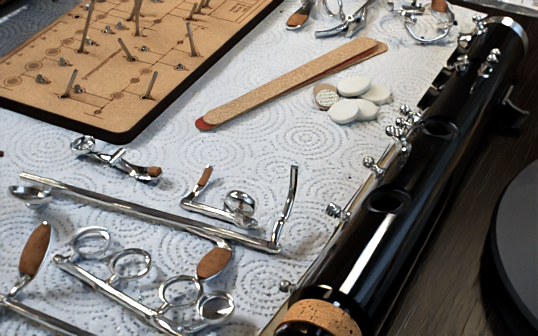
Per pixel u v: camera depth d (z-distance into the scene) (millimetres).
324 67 465
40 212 371
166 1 513
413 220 337
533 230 345
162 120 428
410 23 489
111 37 478
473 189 400
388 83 460
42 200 357
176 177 393
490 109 414
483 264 361
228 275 345
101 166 398
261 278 344
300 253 356
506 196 369
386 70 471
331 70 465
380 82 461
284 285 323
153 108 424
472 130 393
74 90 435
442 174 363
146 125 422
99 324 322
